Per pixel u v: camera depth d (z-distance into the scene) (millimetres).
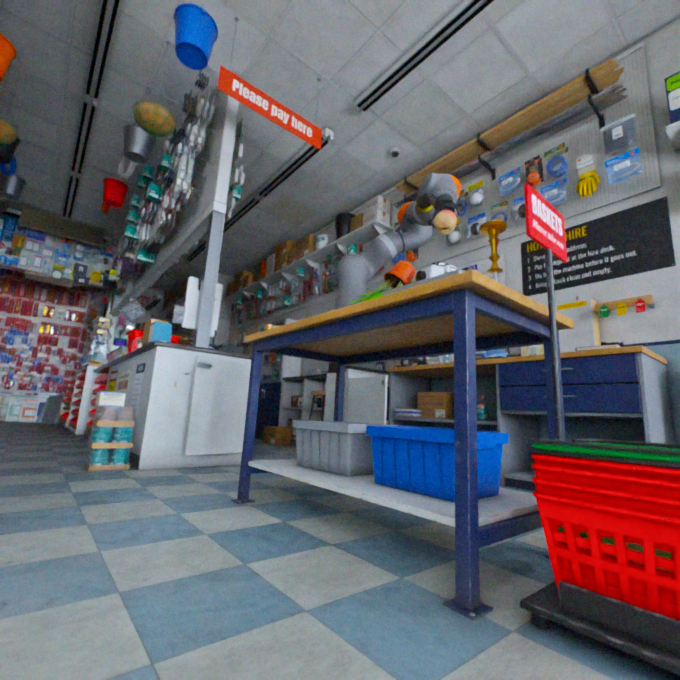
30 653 618
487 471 1178
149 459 2488
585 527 759
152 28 2914
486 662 654
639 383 2105
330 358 2149
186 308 2871
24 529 1209
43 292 7834
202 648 653
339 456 1491
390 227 4524
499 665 647
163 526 1309
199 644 664
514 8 2645
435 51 2984
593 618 713
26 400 7148
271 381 5620
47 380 7767
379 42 2937
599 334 2702
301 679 589
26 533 1174
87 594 818
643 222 2613
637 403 2000
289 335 1617
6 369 7381
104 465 2360
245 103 2768
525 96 3353
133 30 2936
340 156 4248
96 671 584
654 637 644
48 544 1093
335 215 5506
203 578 923
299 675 598
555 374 1031
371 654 660
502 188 3314
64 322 8093
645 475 691
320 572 992
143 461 2464
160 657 624
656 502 664
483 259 3554
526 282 3189
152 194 3670
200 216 3240
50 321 7940
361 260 1848
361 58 3075
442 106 3504
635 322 2557
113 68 3274
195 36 2254
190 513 1488
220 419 2716
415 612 811
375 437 1338
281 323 5886
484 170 3687
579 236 2922
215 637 687
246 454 1754
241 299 7358
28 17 2877
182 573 945
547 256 1101
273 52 3060
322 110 3617
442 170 3969
